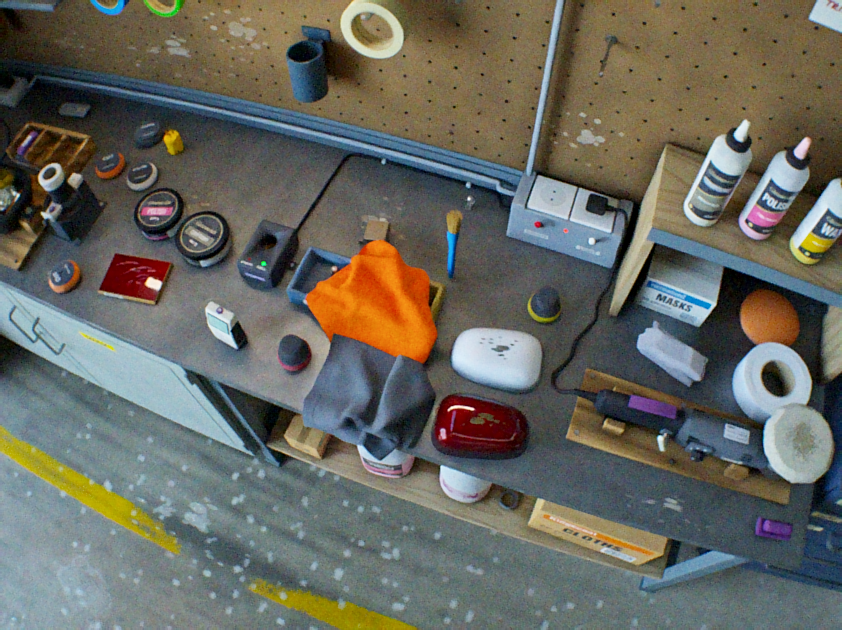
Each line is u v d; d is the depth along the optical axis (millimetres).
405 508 1991
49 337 1725
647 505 1110
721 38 894
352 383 1199
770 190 922
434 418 1181
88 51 1449
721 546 1069
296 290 1262
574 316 1289
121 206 1421
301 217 1400
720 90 978
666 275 1218
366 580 1883
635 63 1004
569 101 1130
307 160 1476
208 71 1388
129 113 1568
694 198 997
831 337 1206
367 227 1351
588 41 1002
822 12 771
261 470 2042
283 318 1285
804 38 825
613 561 1719
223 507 1981
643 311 1295
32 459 2027
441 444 1144
